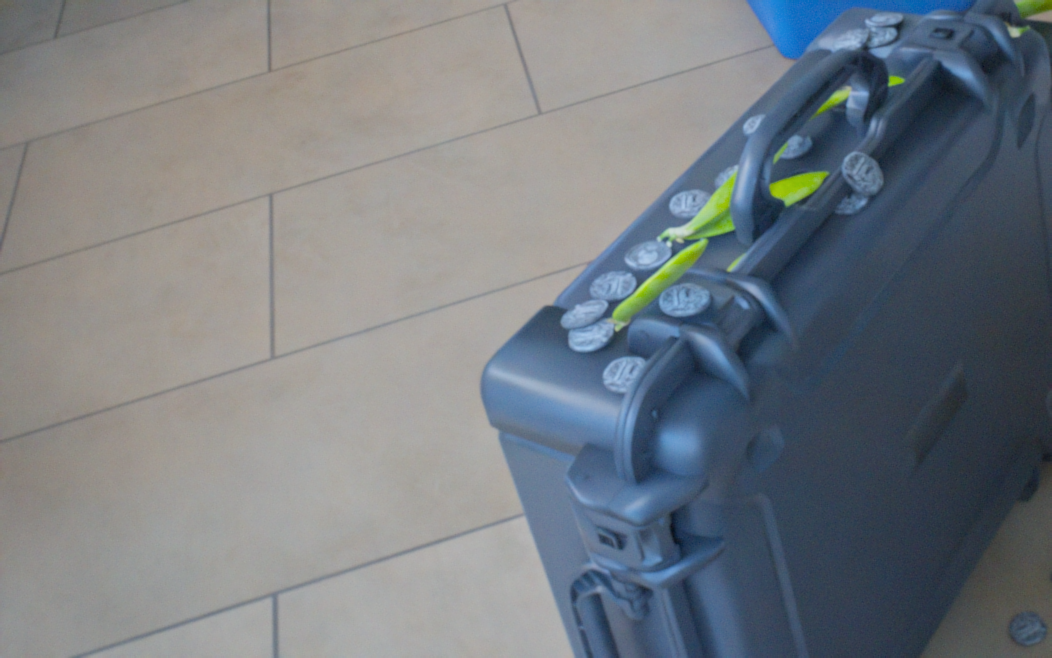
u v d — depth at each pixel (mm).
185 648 1186
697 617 836
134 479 1365
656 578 776
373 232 1622
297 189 1727
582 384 809
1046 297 1083
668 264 773
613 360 819
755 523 815
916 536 972
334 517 1274
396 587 1194
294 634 1175
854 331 872
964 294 975
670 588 810
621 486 772
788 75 1032
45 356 1553
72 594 1260
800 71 1032
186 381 1470
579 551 870
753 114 999
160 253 1672
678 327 791
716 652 844
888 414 916
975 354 1002
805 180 902
